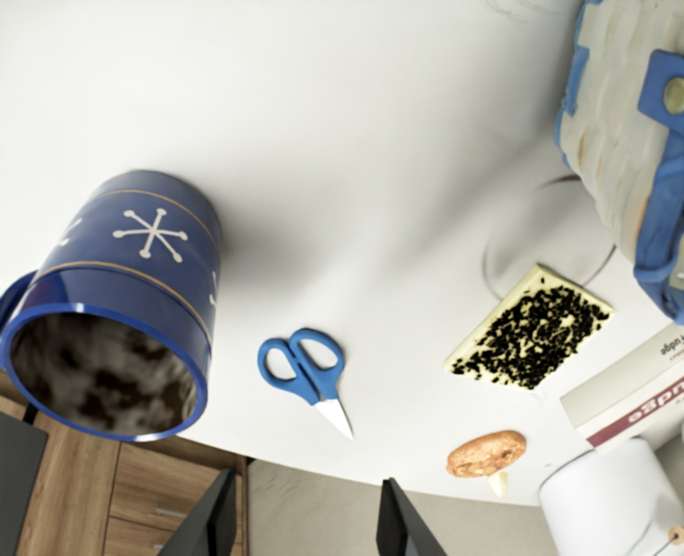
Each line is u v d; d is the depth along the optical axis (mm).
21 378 136
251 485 1579
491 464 415
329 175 206
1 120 158
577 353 315
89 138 174
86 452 1260
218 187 202
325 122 188
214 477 1533
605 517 416
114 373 183
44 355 154
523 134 202
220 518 99
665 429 507
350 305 262
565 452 472
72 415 156
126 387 180
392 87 181
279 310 258
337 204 217
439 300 269
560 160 214
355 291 255
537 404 377
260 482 1536
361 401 329
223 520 103
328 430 351
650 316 318
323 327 271
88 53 150
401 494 116
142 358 194
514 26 166
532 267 262
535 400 371
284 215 217
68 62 150
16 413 1166
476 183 218
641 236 116
